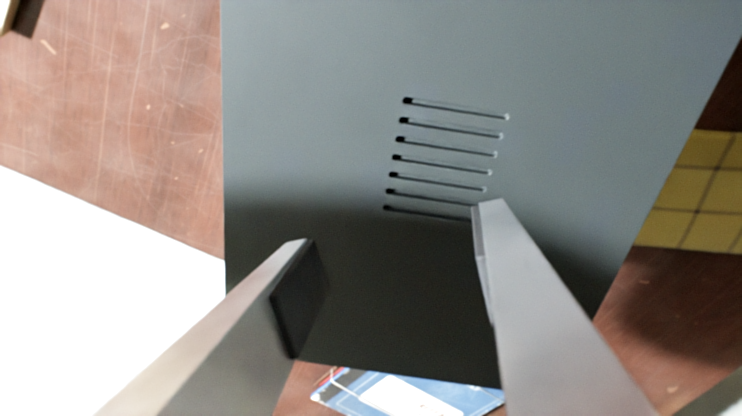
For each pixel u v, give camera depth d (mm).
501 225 111
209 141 571
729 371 737
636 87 218
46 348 755
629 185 243
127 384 82
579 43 210
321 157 245
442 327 299
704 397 1996
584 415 50
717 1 198
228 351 92
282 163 248
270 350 107
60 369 769
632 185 243
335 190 254
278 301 111
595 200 248
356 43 215
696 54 209
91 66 528
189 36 502
